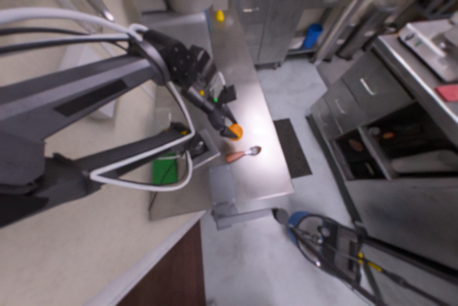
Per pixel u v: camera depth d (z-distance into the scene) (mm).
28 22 201
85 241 225
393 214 809
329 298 970
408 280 729
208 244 1088
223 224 267
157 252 431
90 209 241
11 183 93
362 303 961
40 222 178
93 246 236
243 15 1145
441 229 625
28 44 98
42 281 171
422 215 681
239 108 536
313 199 1220
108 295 262
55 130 110
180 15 448
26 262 162
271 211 276
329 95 1127
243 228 1131
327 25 1561
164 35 162
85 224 230
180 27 465
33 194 108
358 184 1002
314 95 1675
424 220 677
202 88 255
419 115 932
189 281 1001
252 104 543
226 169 437
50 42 104
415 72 617
